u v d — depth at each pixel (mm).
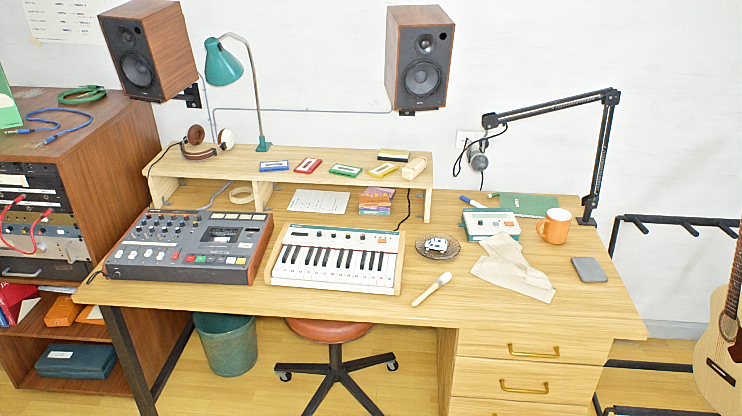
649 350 2237
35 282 1669
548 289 1468
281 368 2028
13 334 1844
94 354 2022
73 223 1530
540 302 1426
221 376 2105
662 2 1575
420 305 1413
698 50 1641
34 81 1900
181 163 1779
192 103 1889
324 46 1737
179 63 1627
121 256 1485
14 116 1547
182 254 1495
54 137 1480
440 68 1493
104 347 2053
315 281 1452
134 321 1831
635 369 2148
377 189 1926
